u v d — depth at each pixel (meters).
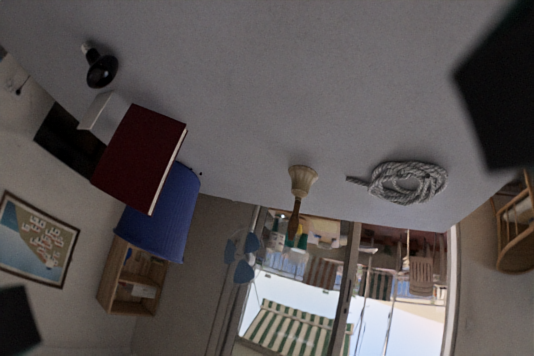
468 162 0.282
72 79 0.428
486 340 0.804
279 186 0.640
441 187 0.364
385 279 3.290
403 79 0.222
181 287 1.849
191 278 1.863
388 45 0.195
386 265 3.375
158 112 0.470
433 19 0.147
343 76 0.255
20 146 0.798
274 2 0.197
